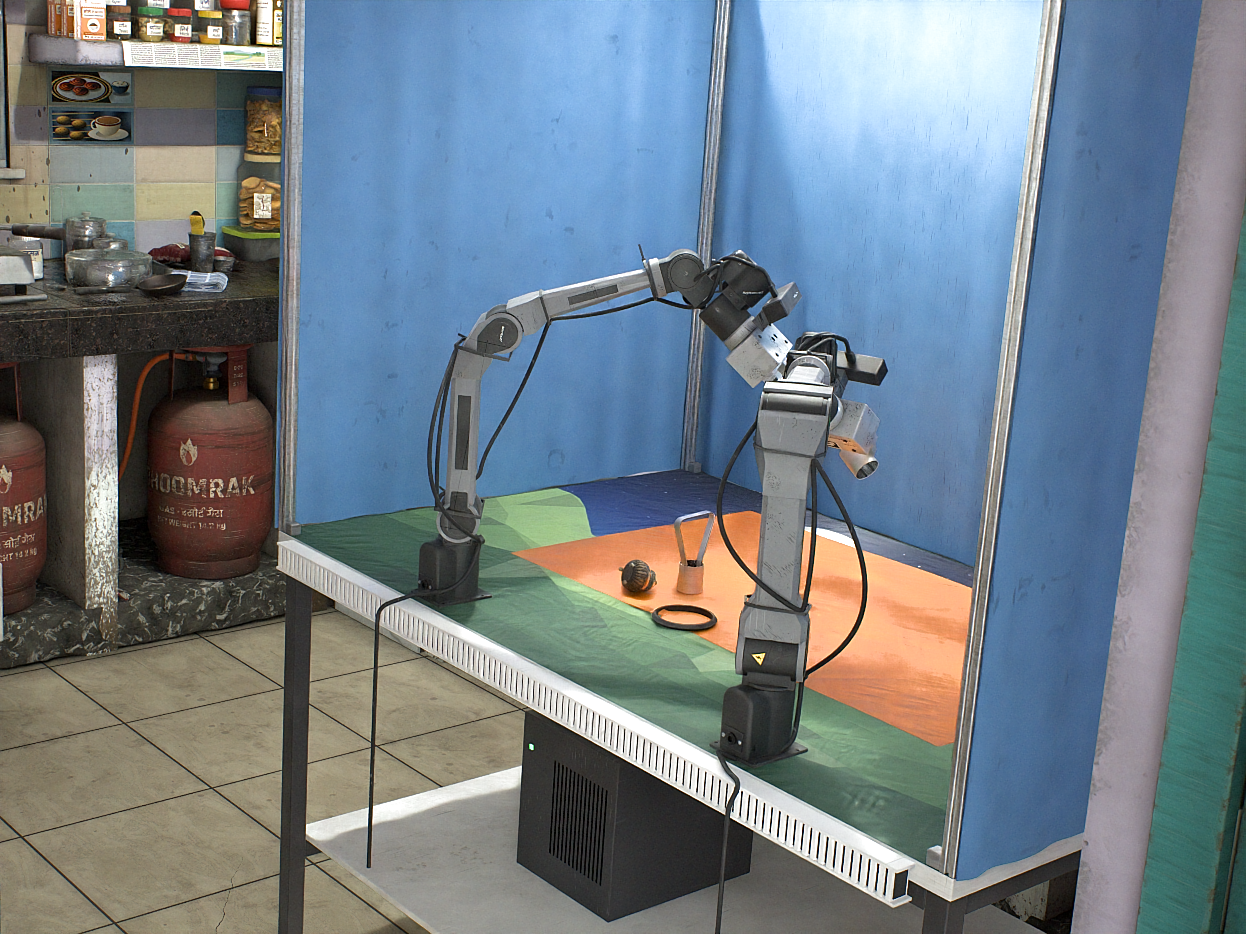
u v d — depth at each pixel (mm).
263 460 4638
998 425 1796
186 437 4522
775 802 2068
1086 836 1481
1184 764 1377
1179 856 1390
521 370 3194
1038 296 1753
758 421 2094
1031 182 1737
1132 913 1456
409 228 2979
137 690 4221
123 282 4439
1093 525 1914
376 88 2881
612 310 2614
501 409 3189
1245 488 1311
